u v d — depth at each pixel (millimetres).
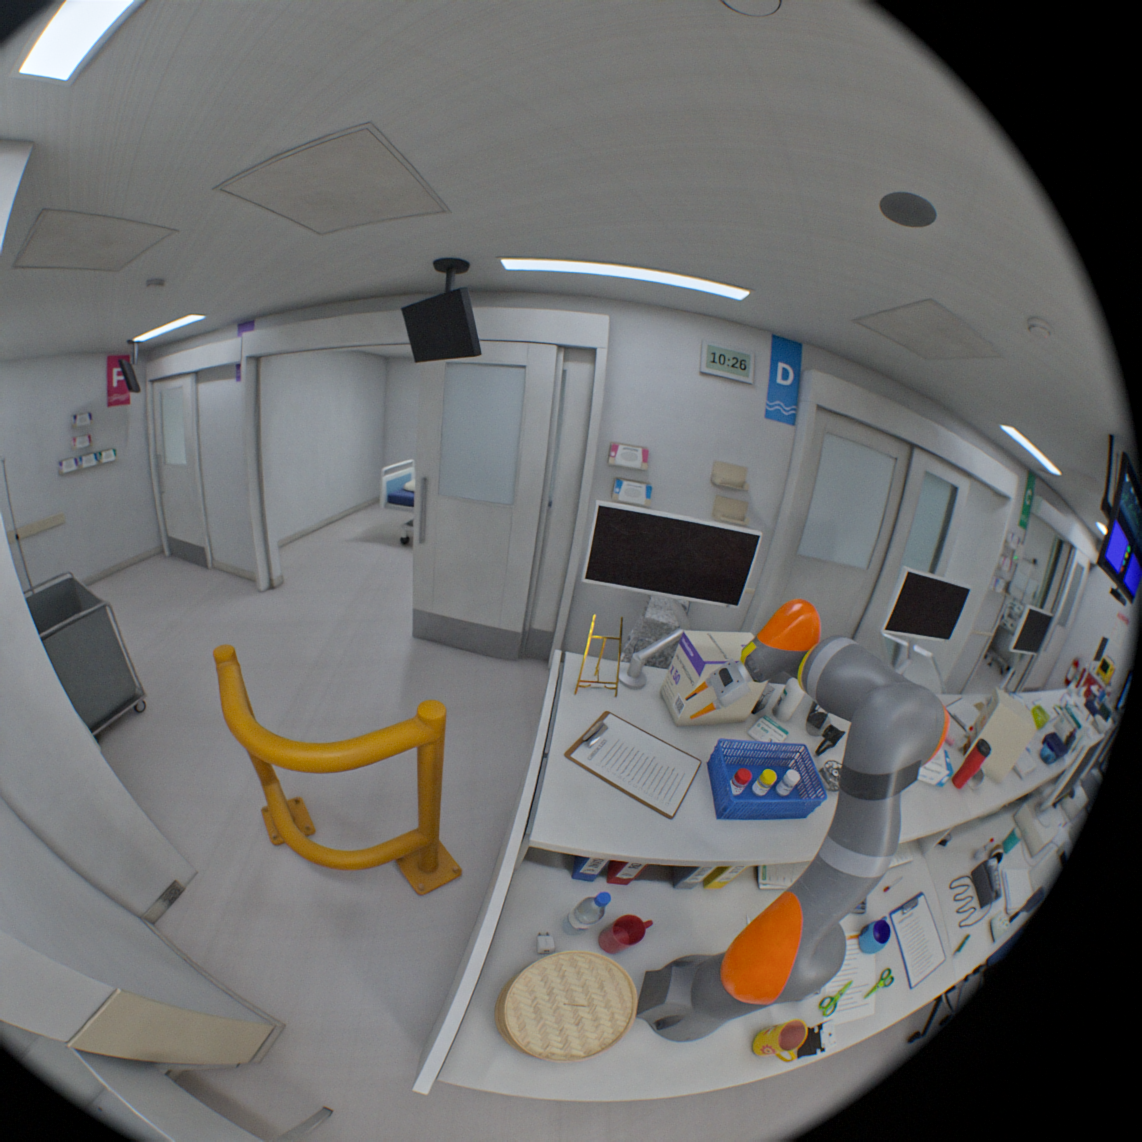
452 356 1799
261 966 734
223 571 3840
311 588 3698
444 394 2381
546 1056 238
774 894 520
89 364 2585
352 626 3147
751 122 318
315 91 411
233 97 354
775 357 1721
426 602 2917
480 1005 404
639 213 917
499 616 2759
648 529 931
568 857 774
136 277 1244
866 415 1470
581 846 607
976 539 1593
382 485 4668
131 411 3302
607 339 1943
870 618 1836
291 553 4466
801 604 624
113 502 3319
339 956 867
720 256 1036
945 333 550
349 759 818
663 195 763
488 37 280
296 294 2172
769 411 1849
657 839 599
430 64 364
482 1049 298
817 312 1128
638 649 2018
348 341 2422
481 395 2312
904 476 1509
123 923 470
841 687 408
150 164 478
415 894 1193
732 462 2043
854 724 313
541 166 757
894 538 1624
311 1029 531
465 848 1436
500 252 1499
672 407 2073
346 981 767
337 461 5494
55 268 761
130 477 3496
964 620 1420
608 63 303
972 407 863
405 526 4919
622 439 2241
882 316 800
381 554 4646
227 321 2685
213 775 1577
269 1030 438
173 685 2129
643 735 895
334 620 3204
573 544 2407
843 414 1578
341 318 2379
